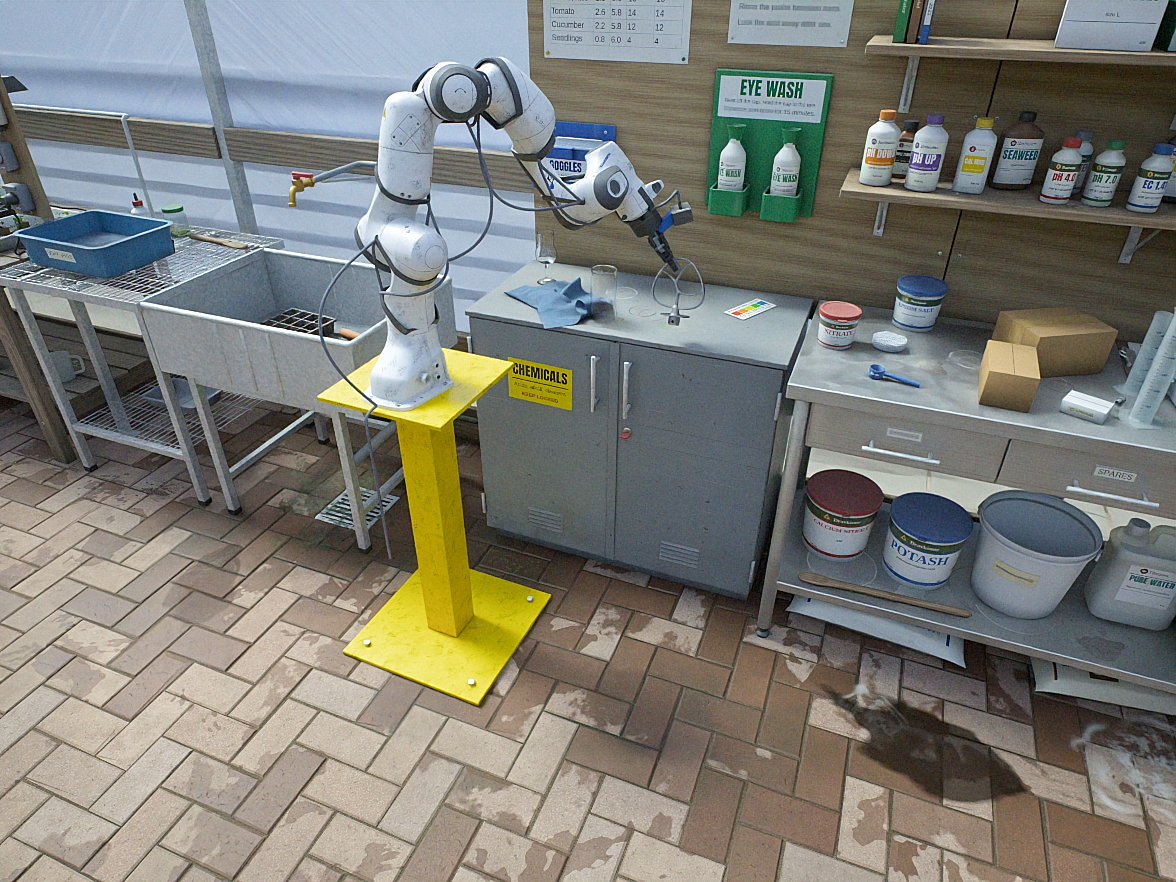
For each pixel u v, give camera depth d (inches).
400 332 67.80
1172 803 71.39
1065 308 73.93
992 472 68.31
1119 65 67.20
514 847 67.97
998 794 72.10
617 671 84.53
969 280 80.64
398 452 121.47
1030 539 83.54
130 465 118.82
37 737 77.65
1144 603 76.33
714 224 87.90
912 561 81.20
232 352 90.45
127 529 105.52
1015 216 76.06
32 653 86.86
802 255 85.89
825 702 81.03
